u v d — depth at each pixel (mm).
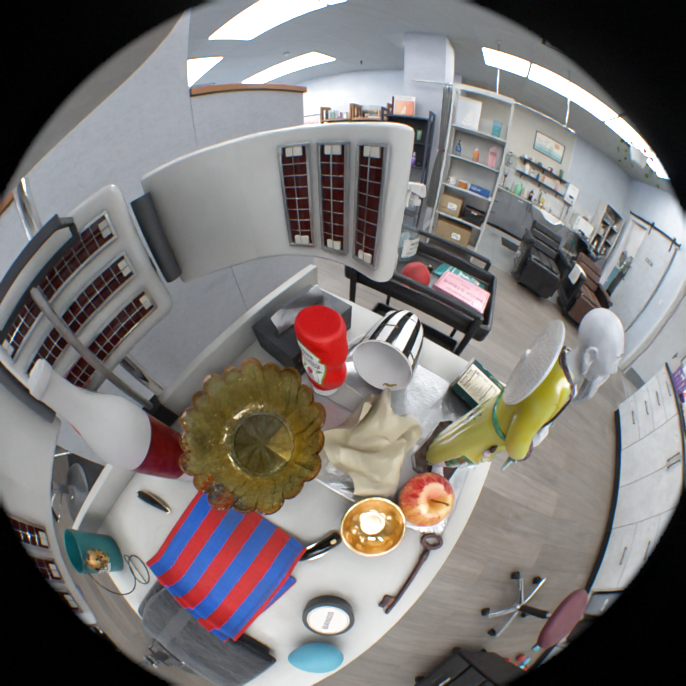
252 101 320
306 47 792
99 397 119
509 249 2623
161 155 259
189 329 650
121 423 131
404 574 181
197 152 161
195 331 677
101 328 171
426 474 227
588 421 938
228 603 131
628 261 1515
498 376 1259
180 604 92
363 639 107
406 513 201
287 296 437
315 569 190
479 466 269
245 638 87
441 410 331
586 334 67
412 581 171
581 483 666
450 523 221
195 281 587
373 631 117
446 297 384
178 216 218
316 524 233
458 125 1086
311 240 303
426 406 336
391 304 1653
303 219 276
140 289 211
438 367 381
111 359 203
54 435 107
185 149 301
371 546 193
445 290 439
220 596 137
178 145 276
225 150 176
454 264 573
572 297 1474
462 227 2003
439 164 1708
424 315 1588
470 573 557
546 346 100
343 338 234
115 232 138
